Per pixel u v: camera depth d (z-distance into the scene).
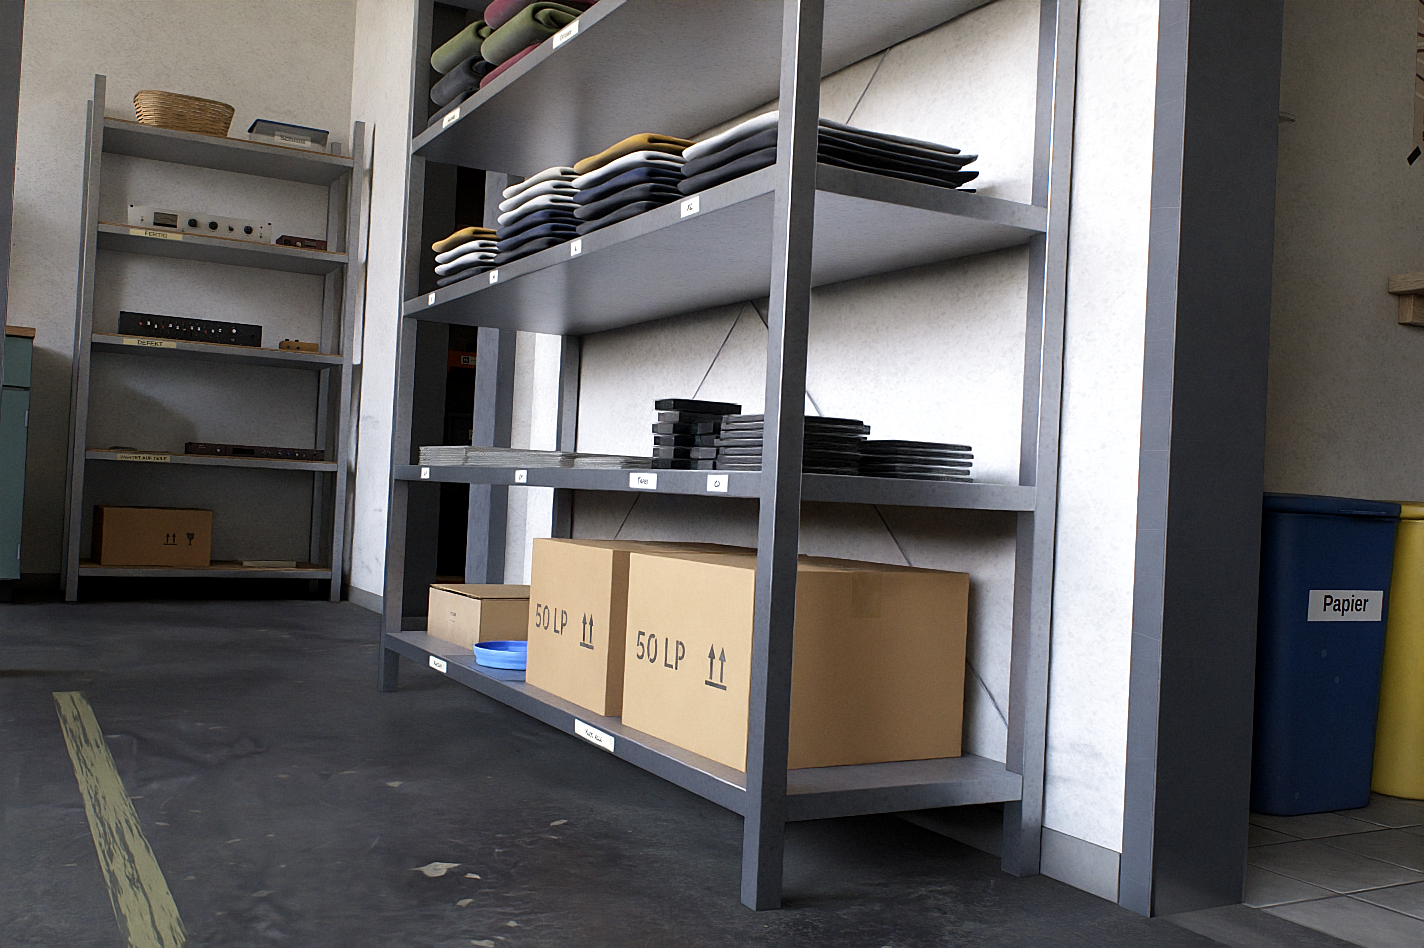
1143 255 1.609
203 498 5.073
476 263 2.658
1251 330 1.615
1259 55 1.616
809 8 1.514
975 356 1.874
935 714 1.765
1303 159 2.648
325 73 5.281
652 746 1.757
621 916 1.453
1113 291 1.650
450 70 2.867
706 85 2.318
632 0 1.933
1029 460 1.703
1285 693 2.093
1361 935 1.520
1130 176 1.634
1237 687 1.609
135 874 1.517
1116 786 1.604
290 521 5.232
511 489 3.365
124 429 4.935
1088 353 1.682
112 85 4.903
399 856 1.641
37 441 4.794
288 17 5.209
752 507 2.396
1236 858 1.611
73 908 1.391
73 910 1.385
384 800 1.922
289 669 3.158
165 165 4.995
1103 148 1.677
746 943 1.385
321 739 2.342
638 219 1.861
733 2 1.921
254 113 5.150
